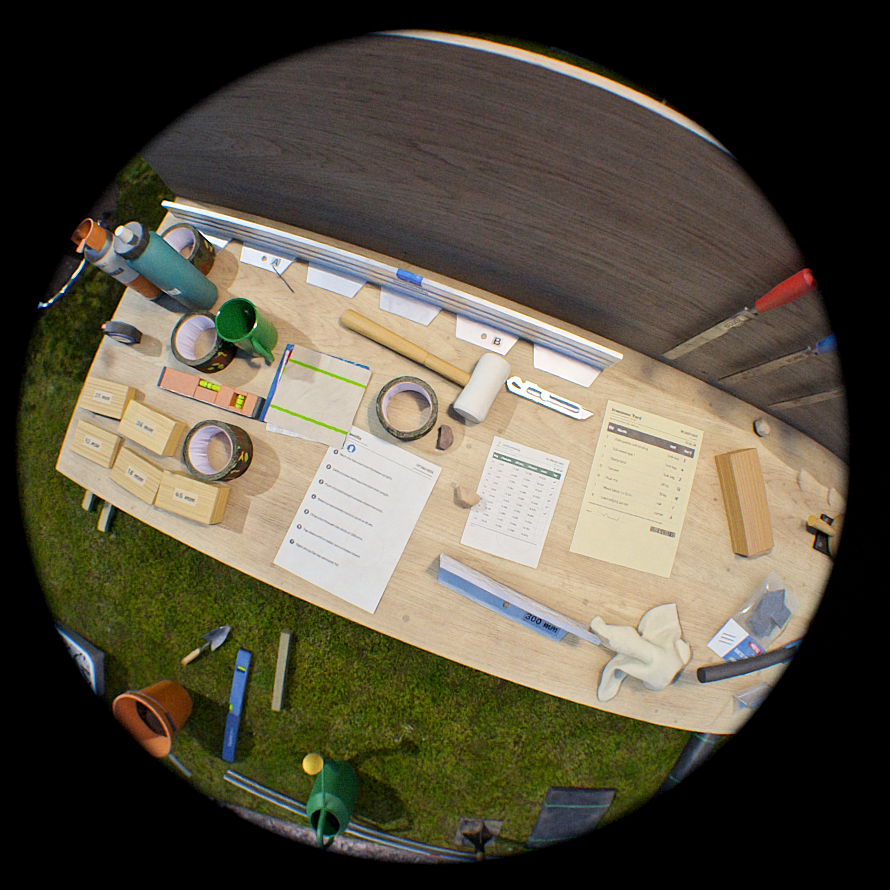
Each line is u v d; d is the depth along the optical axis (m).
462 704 1.452
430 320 0.694
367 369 0.687
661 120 0.267
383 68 0.318
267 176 0.571
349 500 0.669
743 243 0.353
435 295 0.658
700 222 0.359
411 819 1.405
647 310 0.556
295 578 0.660
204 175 0.616
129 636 1.477
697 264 0.420
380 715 1.450
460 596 0.656
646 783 1.405
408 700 1.445
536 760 1.428
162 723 1.187
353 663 1.469
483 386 0.627
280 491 0.673
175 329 0.641
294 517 0.669
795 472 0.669
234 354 0.690
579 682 0.641
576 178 0.379
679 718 0.631
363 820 1.403
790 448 0.673
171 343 0.638
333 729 1.443
